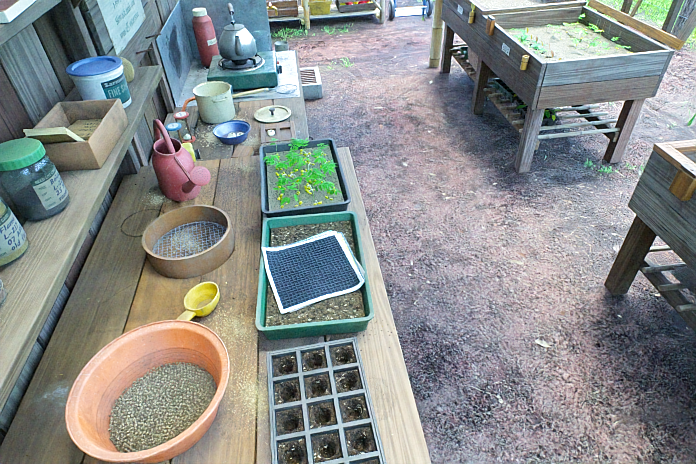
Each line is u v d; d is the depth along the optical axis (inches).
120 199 55.84
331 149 60.50
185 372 36.78
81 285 44.95
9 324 24.69
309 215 48.26
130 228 51.46
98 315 41.94
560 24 126.52
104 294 43.90
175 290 43.90
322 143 57.58
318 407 32.25
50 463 32.00
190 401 34.40
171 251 47.45
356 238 45.73
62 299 44.22
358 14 210.65
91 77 41.52
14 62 41.10
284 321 38.62
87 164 36.06
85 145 35.04
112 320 41.42
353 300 40.10
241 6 98.25
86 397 32.22
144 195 56.30
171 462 31.66
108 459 28.02
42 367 37.96
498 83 128.18
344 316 38.68
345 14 210.37
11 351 23.34
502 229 98.15
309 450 29.67
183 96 88.00
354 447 31.01
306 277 41.82
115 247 49.07
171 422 33.64
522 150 110.80
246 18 99.83
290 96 86.26
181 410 33.71
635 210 73.23
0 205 27.91
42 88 44.99
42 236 30.26
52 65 47.56
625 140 112.08
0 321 24.87
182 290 43.86
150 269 46.25
